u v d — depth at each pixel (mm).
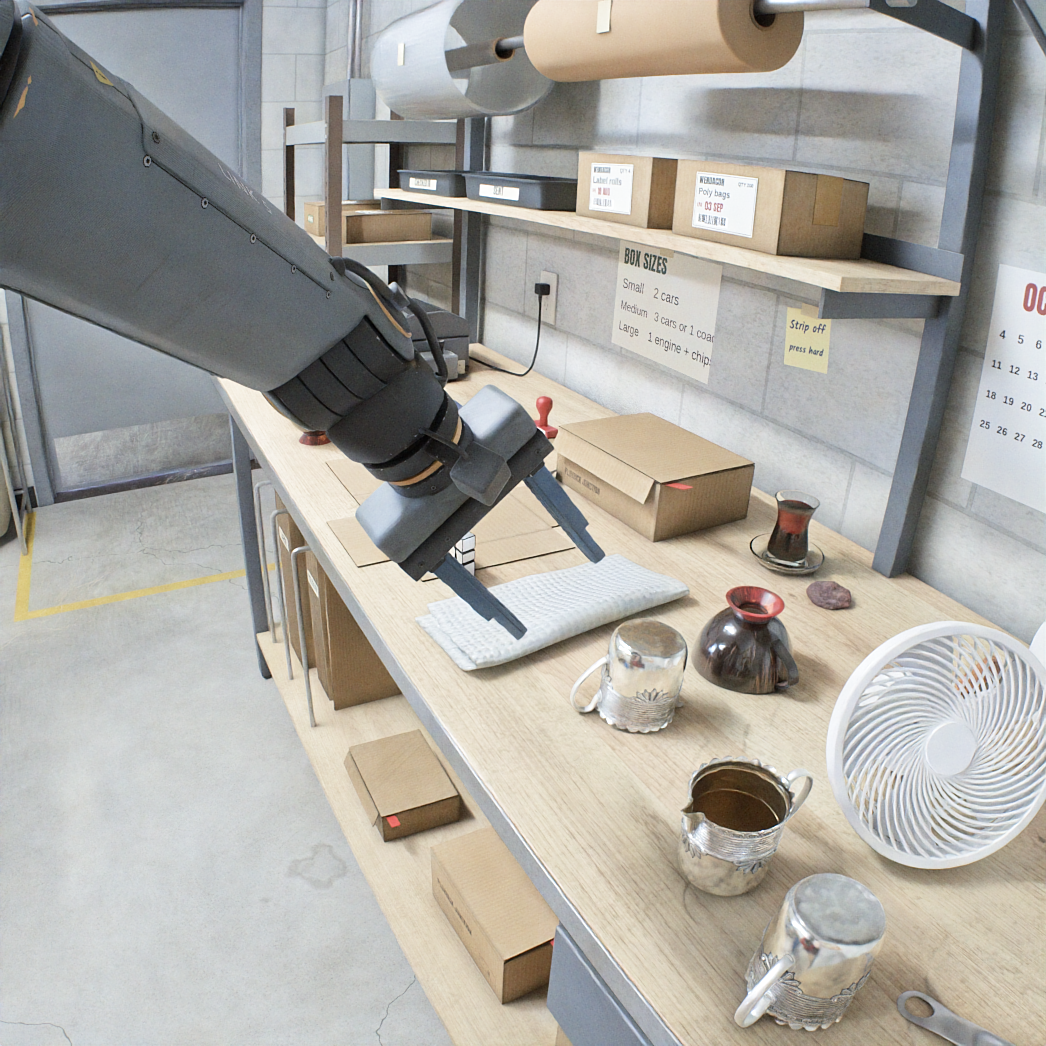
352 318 389
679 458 1148
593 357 1686
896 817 574
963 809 567
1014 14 739
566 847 612
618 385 1626
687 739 737
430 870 1458
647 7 882
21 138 173
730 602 815
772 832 535
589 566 1019
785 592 997
